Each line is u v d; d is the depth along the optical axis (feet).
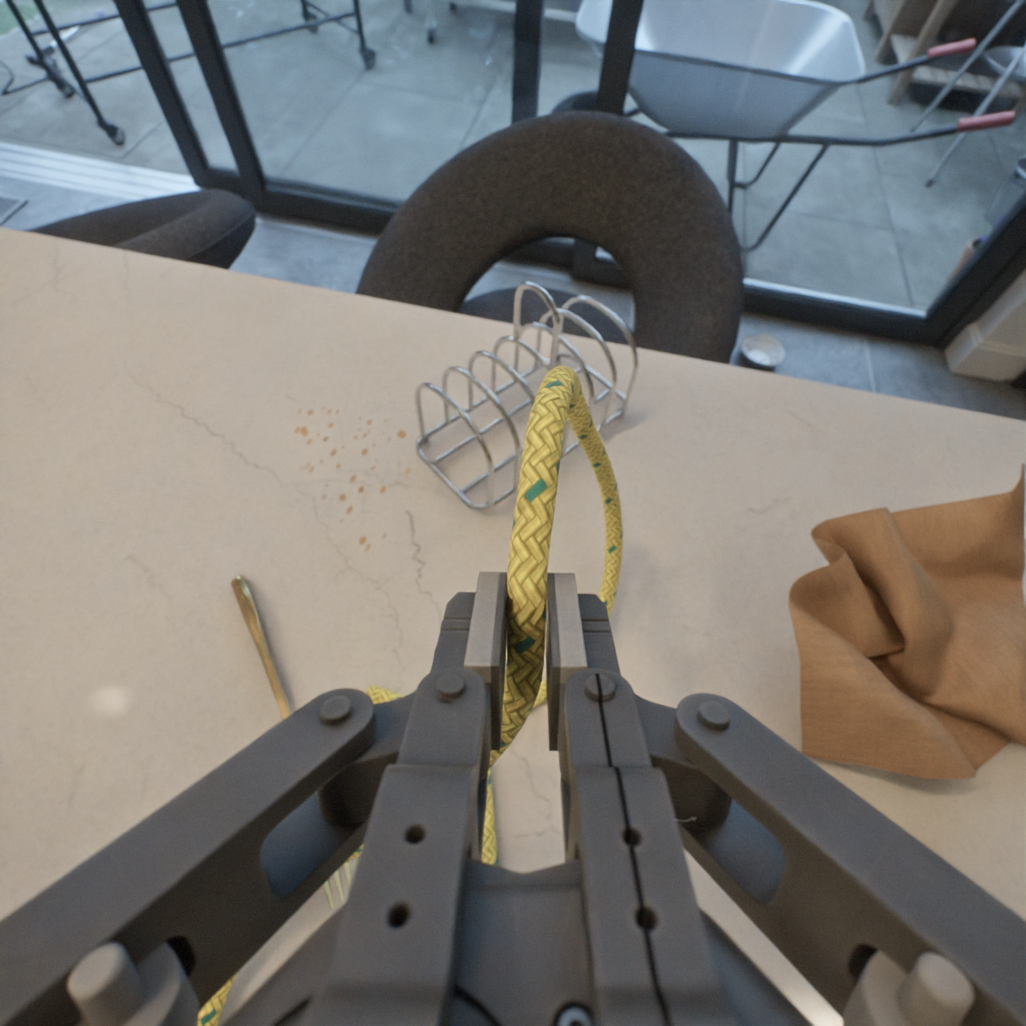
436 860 0.208
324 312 1.459
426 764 0.266
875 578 0.977
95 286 1.449
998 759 0.993
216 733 0.926
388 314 1.472
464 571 1.108
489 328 1.471
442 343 1.431
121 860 0.222
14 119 7.246
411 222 2.526
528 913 0.210
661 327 2.422
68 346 1.338
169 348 1.357
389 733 0.304
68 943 0.195
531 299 2.968
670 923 0.190
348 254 6.301
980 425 1.413
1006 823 0.940
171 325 1.397
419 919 0.189
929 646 0.952
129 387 1.287
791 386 1.438
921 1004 0.192
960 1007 0.184
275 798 0.249
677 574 1.138
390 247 2.515
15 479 1.144
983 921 0.207
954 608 1.076
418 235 2.540
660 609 1.096
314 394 1.315
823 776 0.264
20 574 1.042
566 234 2.699
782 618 1.104
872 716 0.885
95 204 6.447
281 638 1.015
